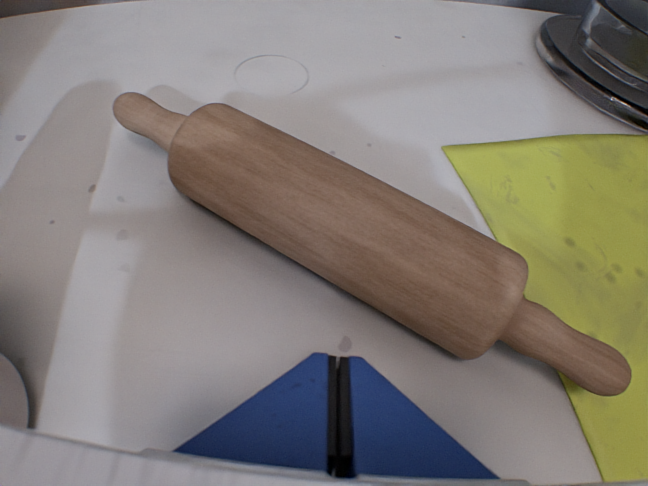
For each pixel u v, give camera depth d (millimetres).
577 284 184
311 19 300
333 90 250
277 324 163
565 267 189
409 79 265
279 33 284
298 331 162
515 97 266
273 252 182
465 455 72
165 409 141
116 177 198
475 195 209
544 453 142
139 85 240
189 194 174
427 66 276
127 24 281
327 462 73
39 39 267
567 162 231
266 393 81
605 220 208
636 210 215
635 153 244
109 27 278
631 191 224
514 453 141
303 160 155
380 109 244
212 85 244
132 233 181
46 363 145
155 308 162
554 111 263
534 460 140
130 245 177
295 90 247
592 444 142
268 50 270
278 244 160
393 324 167
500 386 156
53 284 164
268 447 69
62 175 197
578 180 224
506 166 224
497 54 297
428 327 143
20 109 223
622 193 222
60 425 134
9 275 164
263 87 247
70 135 213
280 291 171
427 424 78
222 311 164
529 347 140
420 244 139
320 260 152
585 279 186
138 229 182
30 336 150
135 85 240
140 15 289
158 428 137
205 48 267
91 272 168
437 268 136
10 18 284
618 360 132
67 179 195
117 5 298
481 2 395
